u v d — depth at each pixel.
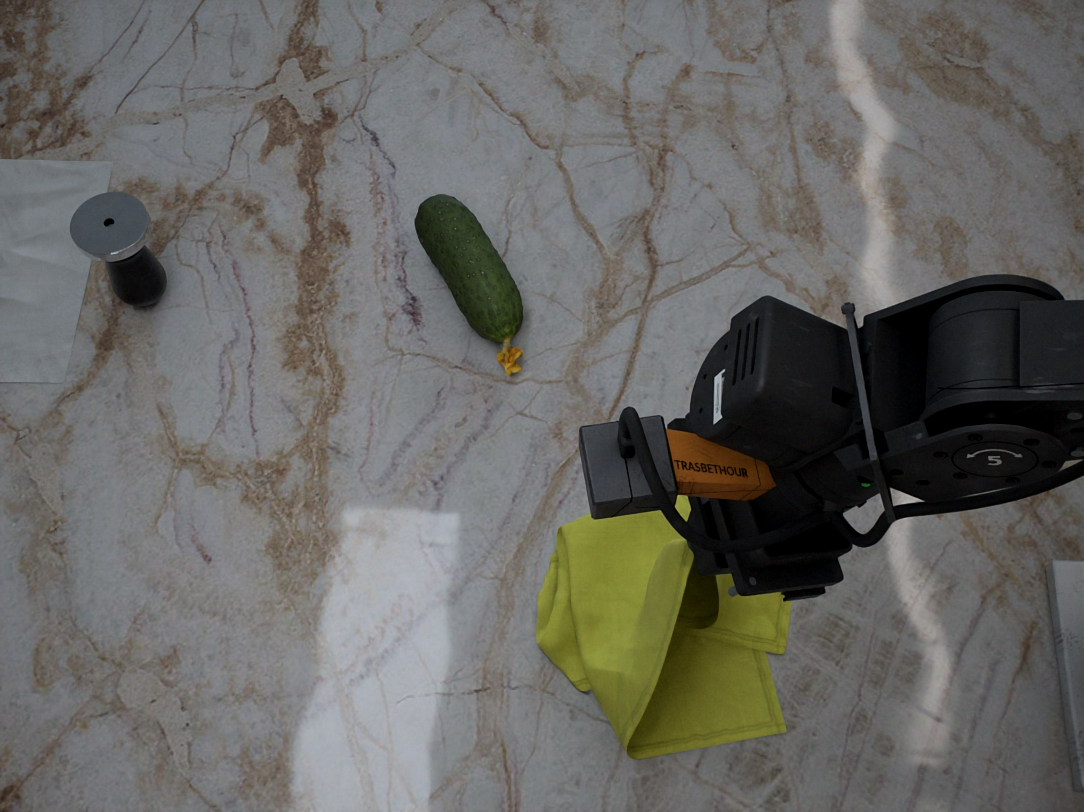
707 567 0.679
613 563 0.909
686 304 1.016
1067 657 0.863
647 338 1.003
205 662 0.895
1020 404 0.513
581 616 0.886
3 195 1.080
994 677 0.876
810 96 1.107
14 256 1.052
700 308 1.014
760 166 1.075
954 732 0.860
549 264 1.037
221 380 0.996
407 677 0.886
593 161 1.082
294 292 1.031
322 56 1.142
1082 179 1.059
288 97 1.122
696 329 1.006
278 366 1.001
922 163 1.071
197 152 1.097
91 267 1.047
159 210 1.071
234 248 1.052
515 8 1.162
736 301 1.016
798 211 1.053
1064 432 0.529
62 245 1.056
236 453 0.967
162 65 1.142
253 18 1.164
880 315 0.580
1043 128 1.084
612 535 0.914
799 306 1.012
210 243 1.055
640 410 0.975
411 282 1.032
